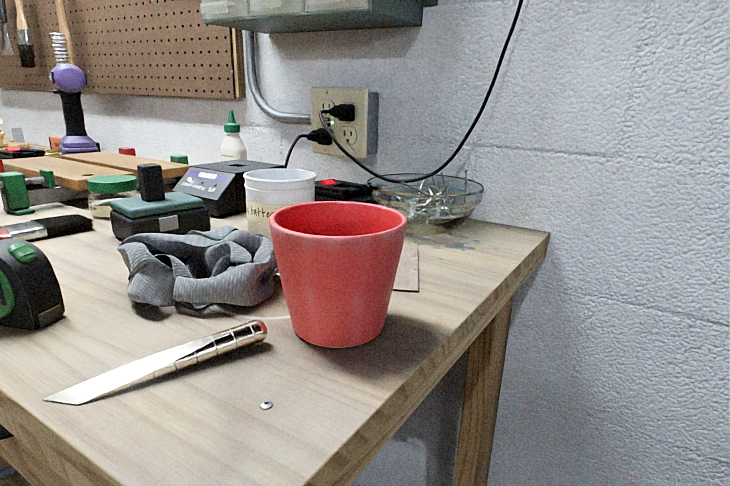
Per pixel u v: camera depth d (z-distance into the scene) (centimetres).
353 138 77.5
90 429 26.7
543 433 78.8
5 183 67.7
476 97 70.2
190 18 94.5
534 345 75.6
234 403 29.3
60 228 60.0
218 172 73.3
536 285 72.9
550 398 76.4
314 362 34.0
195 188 72.9
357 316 34.6
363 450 28.8
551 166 67.0
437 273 51.7
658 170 60.1
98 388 29.6
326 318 34.3
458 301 44.8
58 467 28.0
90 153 99.4
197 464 24.5
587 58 61.1
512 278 53.9
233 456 25.1
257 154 97.8
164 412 28.3
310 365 33.6
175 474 23.8
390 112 78.5
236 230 46.6
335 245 31.3
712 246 59.1
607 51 59.7
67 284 45.9
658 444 69.1
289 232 32.0
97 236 60.6
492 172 71.9
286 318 40.4
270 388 30.9
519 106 67.2
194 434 26.6
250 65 89.9
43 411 28.0
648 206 61.8
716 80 54.7
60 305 38.9
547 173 67.6
